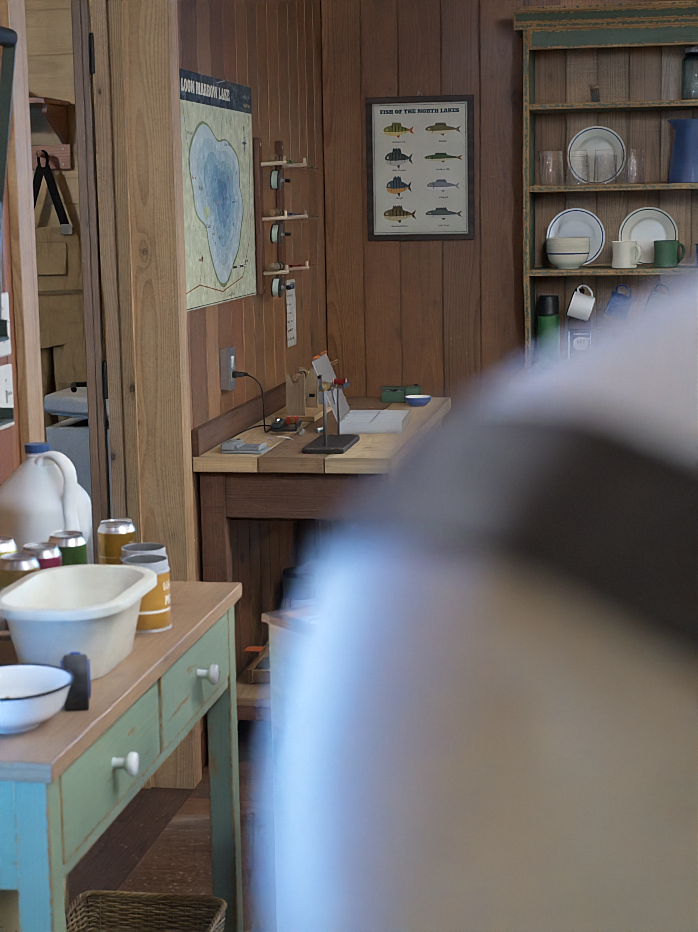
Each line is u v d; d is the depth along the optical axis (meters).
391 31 5.907
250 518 4.401
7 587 2.433
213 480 4.335
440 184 5.954
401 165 5.967
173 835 3.983
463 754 0.176
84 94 4.059
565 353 0.214
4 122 2.759
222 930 2.952
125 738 2.337
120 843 3.937
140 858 3.845
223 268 4.601
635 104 5.525
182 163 4.184
